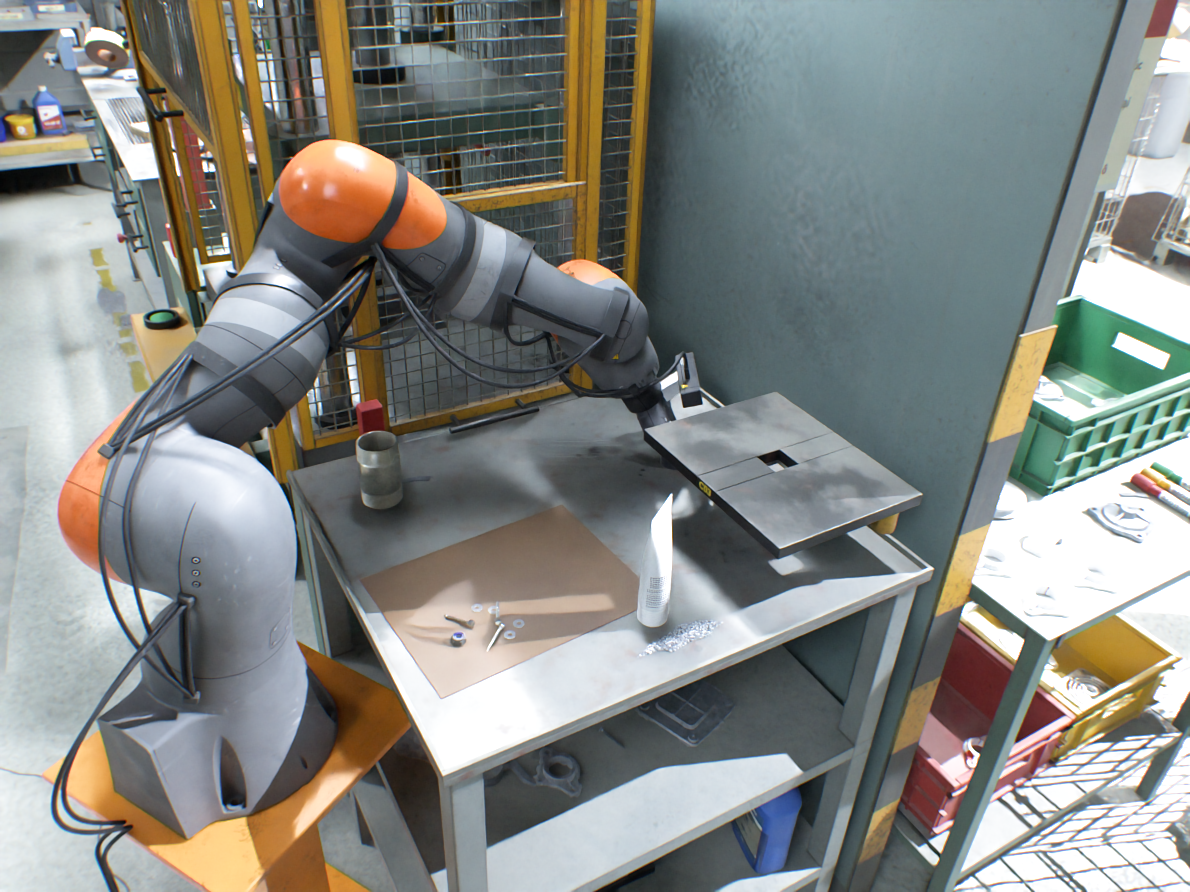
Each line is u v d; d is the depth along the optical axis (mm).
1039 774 1813
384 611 1204
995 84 1071
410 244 1155
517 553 1310
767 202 1464
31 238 4428
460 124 1529
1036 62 1021
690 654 1163
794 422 1370
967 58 1094
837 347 1407
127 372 3412
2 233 4466
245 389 1032
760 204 1480
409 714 1064
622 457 1522
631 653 1160
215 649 1019
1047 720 1774
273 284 1068
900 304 1277
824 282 1397
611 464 1504
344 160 1096
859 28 1222
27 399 3231
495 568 1282
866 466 1281
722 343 1663
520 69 2075
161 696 1065
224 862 1073
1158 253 4688
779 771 1433
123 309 3836
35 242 4389
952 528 1295
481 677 1117
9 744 2045
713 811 1370
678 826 1347
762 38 1384
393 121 1472
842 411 1432
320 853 1374
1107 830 1969
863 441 1408
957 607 1388
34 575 2496
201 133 1374
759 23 1382
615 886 1600
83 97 5241
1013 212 1091
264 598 1008
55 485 2829
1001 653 1859
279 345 1049
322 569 1492
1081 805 2019
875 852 1708
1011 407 1188
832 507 1199
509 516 1381
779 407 1405
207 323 1063
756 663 1618
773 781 1418
